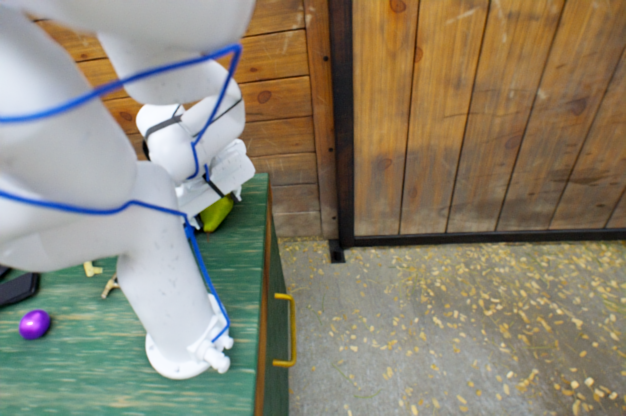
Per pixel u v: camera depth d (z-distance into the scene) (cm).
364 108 91.1
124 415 44.7
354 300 107.8
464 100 86.9
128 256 38.6
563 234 106.3
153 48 27.9
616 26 74.3
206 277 44.9
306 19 86.5
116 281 62.8
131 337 53.3
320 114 100.5
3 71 17.4
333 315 105.0
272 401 62.2
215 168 60.4
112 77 103.4
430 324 98.1
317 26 87.0
